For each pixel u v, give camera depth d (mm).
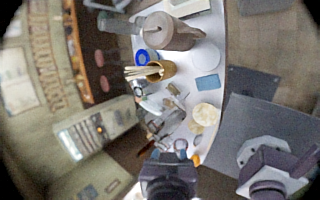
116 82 2103
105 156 1856
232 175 488
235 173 473
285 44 665
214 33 352
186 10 331
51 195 962
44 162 1110
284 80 777
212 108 456
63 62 1293
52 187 1089
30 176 891
